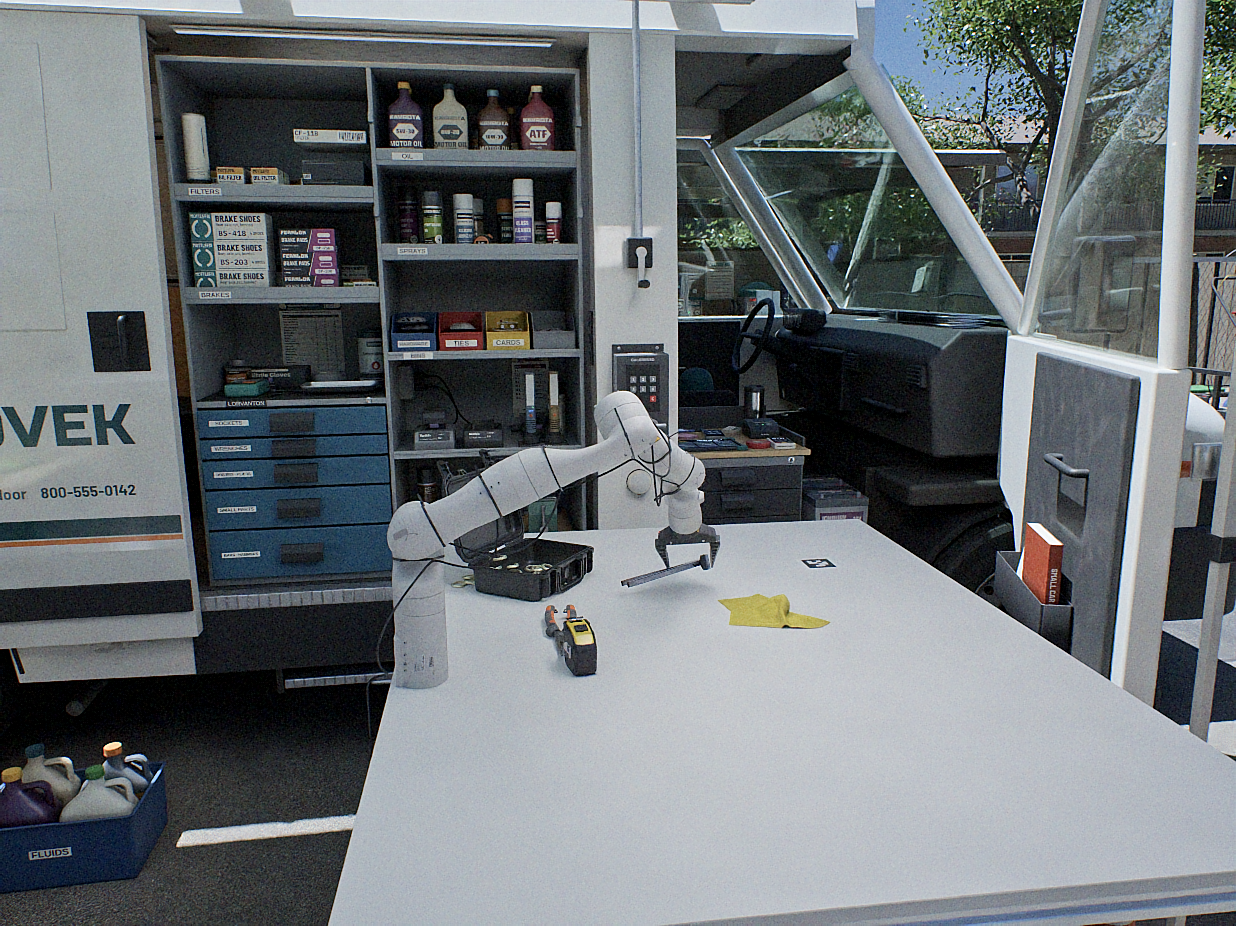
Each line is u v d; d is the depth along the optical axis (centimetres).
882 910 107.0
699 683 165.2
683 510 195.6
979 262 300.6
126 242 256.1
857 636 186.5
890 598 208.6
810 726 149.0
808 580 221.5
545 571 208.0
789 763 137.7
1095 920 112.7
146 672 286.1
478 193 331.5
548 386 325.5
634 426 158.1
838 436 430.1
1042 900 109.8
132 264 257.1
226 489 299.9
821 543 252.6
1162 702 344.1
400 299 334.7
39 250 252.7
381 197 285.7
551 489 160.4
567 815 124.7
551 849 117.3
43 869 241.7
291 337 331.5
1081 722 150.1
